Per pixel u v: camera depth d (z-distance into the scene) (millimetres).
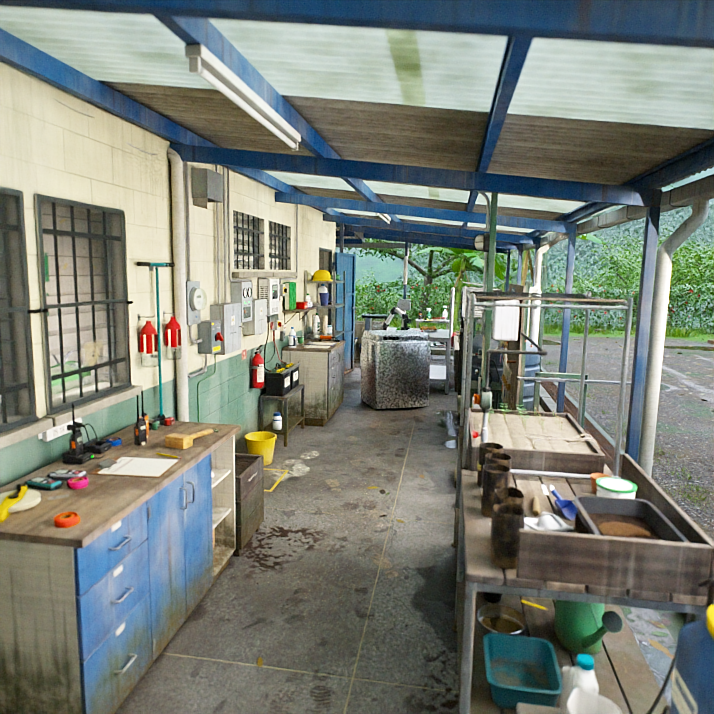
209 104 3003
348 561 3472
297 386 6188
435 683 2456
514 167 3721
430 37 1792
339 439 5978
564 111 2385
